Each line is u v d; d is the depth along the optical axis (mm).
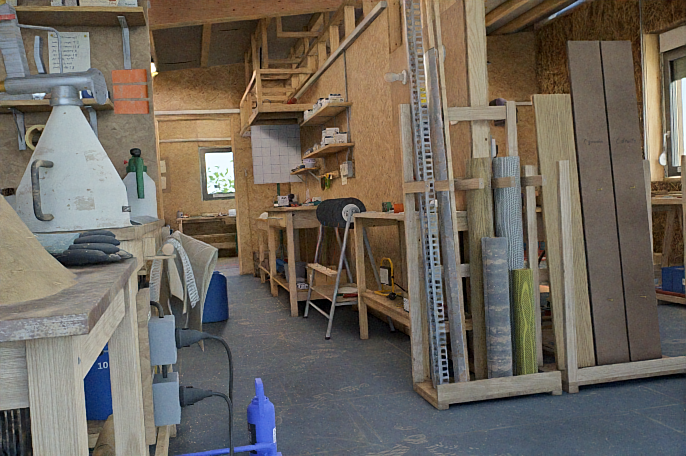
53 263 768
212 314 5268
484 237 2968
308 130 7398
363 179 5190
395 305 3696
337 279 4379
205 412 2947
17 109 2493
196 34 7464
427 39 3653
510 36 9598
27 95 2443
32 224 1284
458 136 3321
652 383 3004
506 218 3043
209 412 2944
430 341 2998
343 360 3770
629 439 2356
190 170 12143
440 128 2982
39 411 594
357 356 3848
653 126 7433
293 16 7304
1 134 2547
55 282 727
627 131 3279
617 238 3231
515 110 3161
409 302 3092
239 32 7598
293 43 8663
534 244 3198
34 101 2410
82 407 623
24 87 1359
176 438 2631
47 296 680
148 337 1314
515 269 2996
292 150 7805
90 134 1361
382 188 4693
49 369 595
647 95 7409
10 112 2551
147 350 1307
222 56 8736
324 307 5723
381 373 3441
